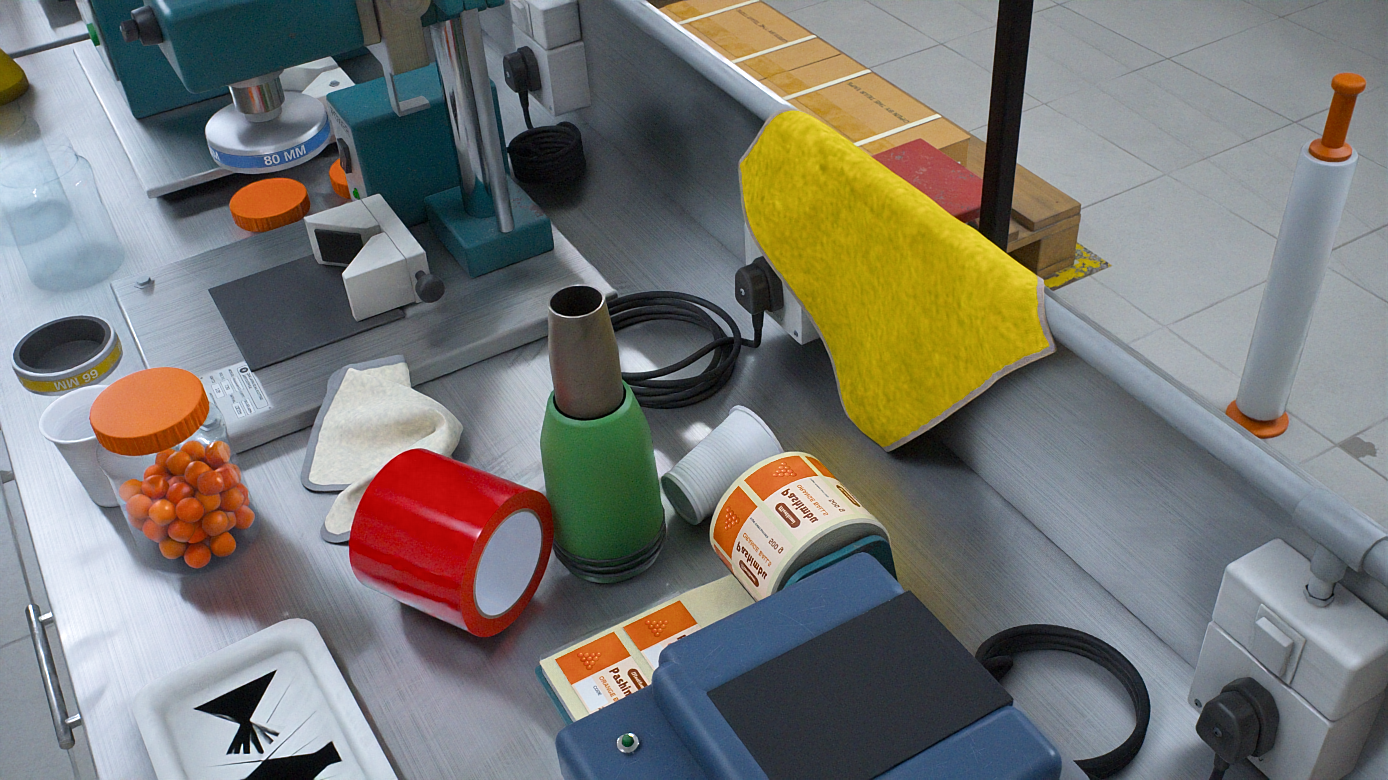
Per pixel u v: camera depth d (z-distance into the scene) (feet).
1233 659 2.690
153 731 3.003
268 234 4.546
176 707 3.119
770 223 3.698
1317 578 2.494
